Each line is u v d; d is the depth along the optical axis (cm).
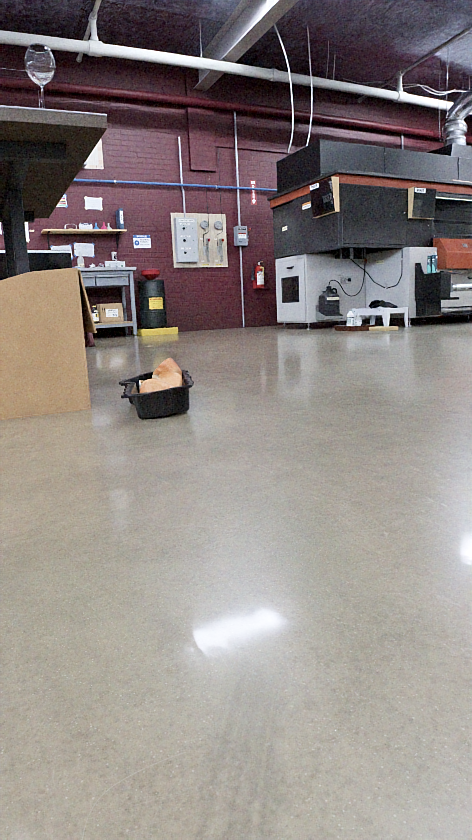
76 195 690.0
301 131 813.1
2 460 116.6
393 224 605.1
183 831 30.7
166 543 71.0
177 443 124.5
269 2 533.8
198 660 46.7
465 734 36.7
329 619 51.9
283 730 38.2
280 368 263.6
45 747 37.4
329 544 68.4
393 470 97.0
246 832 30.4
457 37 646.7
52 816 31.9
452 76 792.1
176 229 742.9
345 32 656.3
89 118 151.4
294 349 372.9
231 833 30.4
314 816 31.2
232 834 30.4
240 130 770.9
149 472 103.0
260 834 30.3
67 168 193.7
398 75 743.2
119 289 735.0
